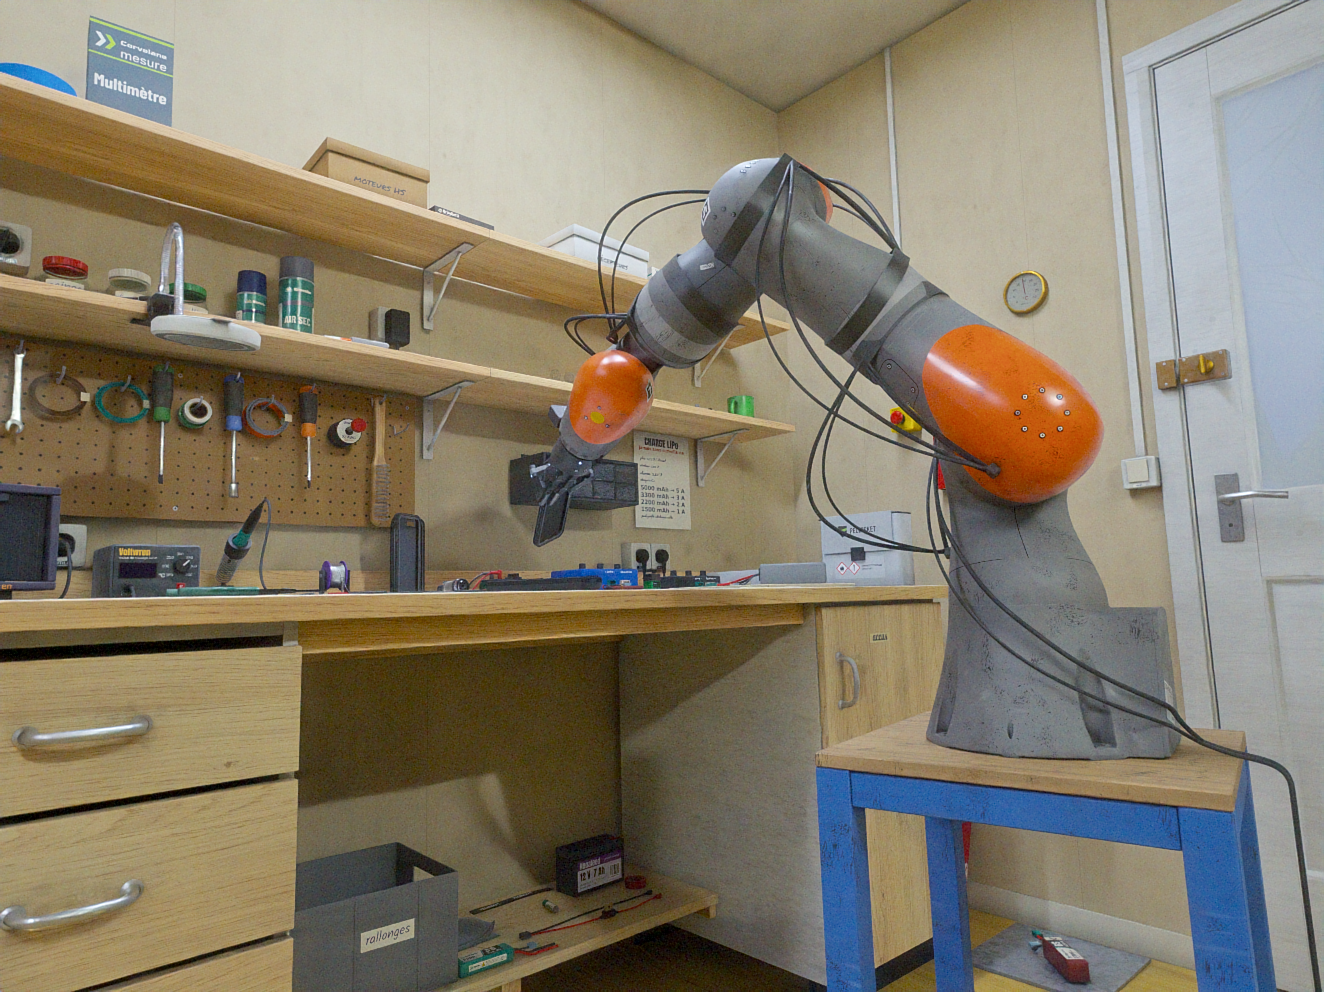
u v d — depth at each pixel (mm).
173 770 905
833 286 1010
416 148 1959
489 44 2131
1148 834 748
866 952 904
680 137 2575
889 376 1008
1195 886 723
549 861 1997
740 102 2791
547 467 1471
